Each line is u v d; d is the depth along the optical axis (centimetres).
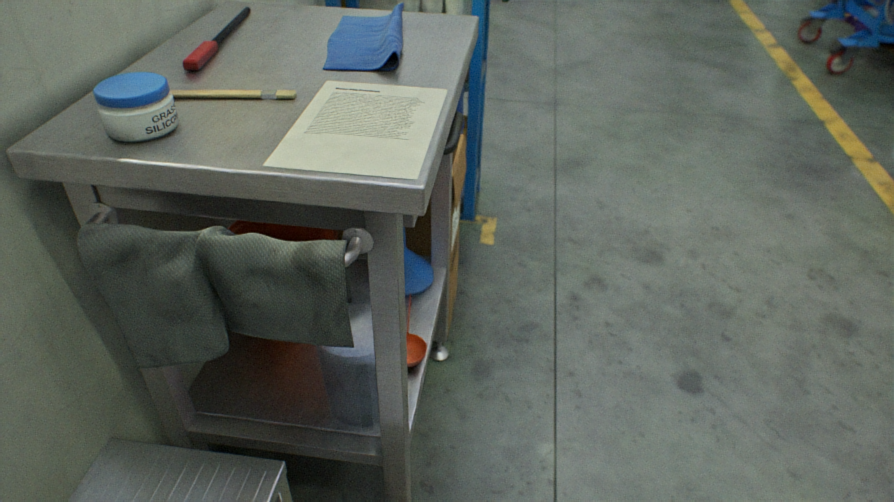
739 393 158.0
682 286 191.0
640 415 152.0
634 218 220.1
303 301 72.2
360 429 109.2
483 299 184.6
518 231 212.5
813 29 365.9
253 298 72.3
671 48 360.3
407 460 107.3
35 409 84.6
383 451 103.8
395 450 103.2
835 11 355.0
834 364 166.5
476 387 158.0
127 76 76.1
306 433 108.4
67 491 92.7
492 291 187.5
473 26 111.6
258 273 70.7
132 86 73.7
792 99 305.4
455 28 110.5
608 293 187.8
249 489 82.3
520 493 134.8
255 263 70.0
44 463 87.3
